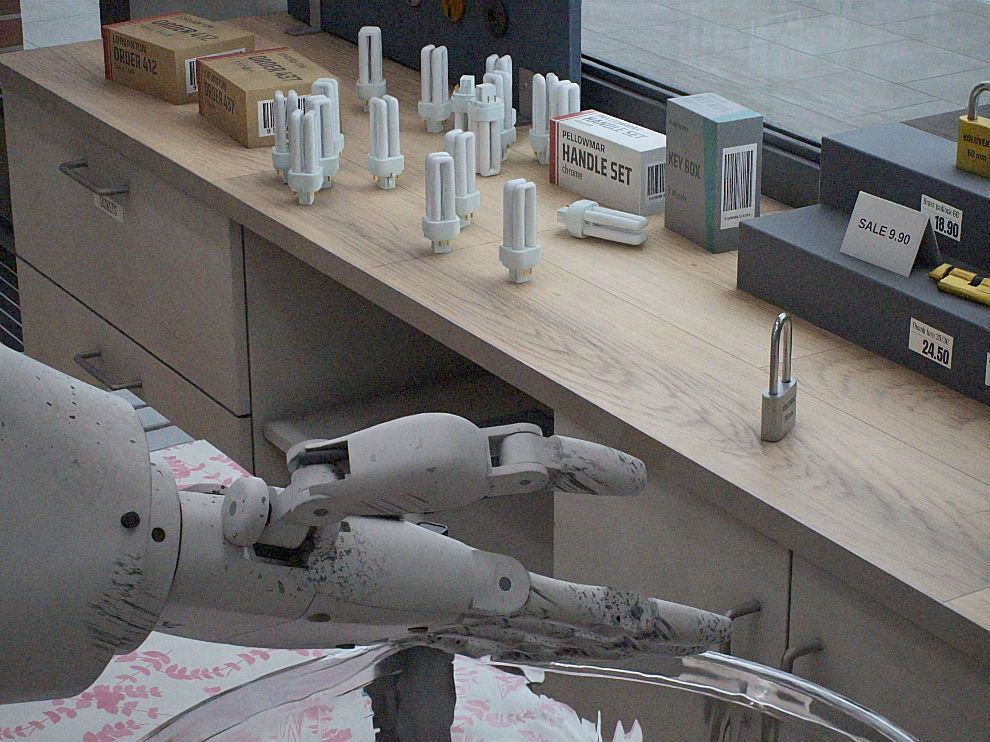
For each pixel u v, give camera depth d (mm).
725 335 2300
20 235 3365
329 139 2705
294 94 2711
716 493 2013
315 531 635
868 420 2109
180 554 627
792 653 1940
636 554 2166
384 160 2701
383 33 3240
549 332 2311
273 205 2675
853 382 2190
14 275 4375
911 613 1825
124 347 3118
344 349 2901
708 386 2184
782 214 2411
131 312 3073
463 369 3005
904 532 1904
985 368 2127
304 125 2639
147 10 3811
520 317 2348
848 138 2407
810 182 2616
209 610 637
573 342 2286
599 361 2241
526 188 2398
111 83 3149
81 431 613
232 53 3080
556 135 2711
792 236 2349
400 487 608
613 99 2905
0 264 4430
